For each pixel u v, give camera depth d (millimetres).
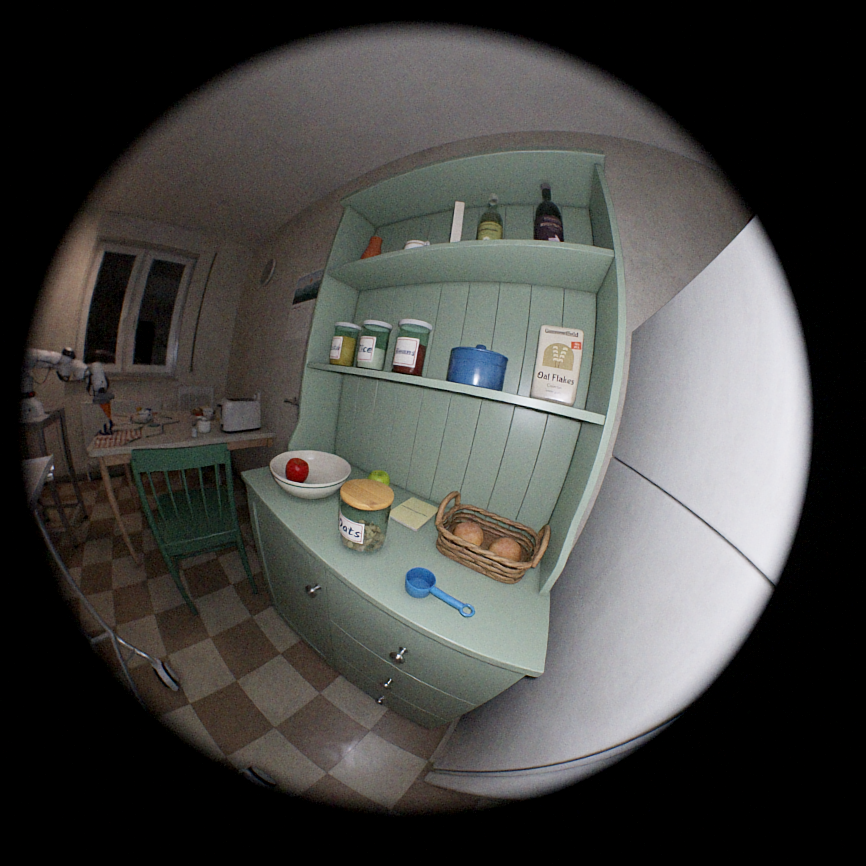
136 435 589
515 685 272
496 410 579
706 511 93
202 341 1554
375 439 792
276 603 664
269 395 1287
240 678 318
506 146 448
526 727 116
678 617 63
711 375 114
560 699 124
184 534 524
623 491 314
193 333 1443
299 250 1125
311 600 465
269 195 913
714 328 99
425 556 432
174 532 518
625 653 97
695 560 82
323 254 984
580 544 430
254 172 646
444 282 627
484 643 226
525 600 313
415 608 292
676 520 139
